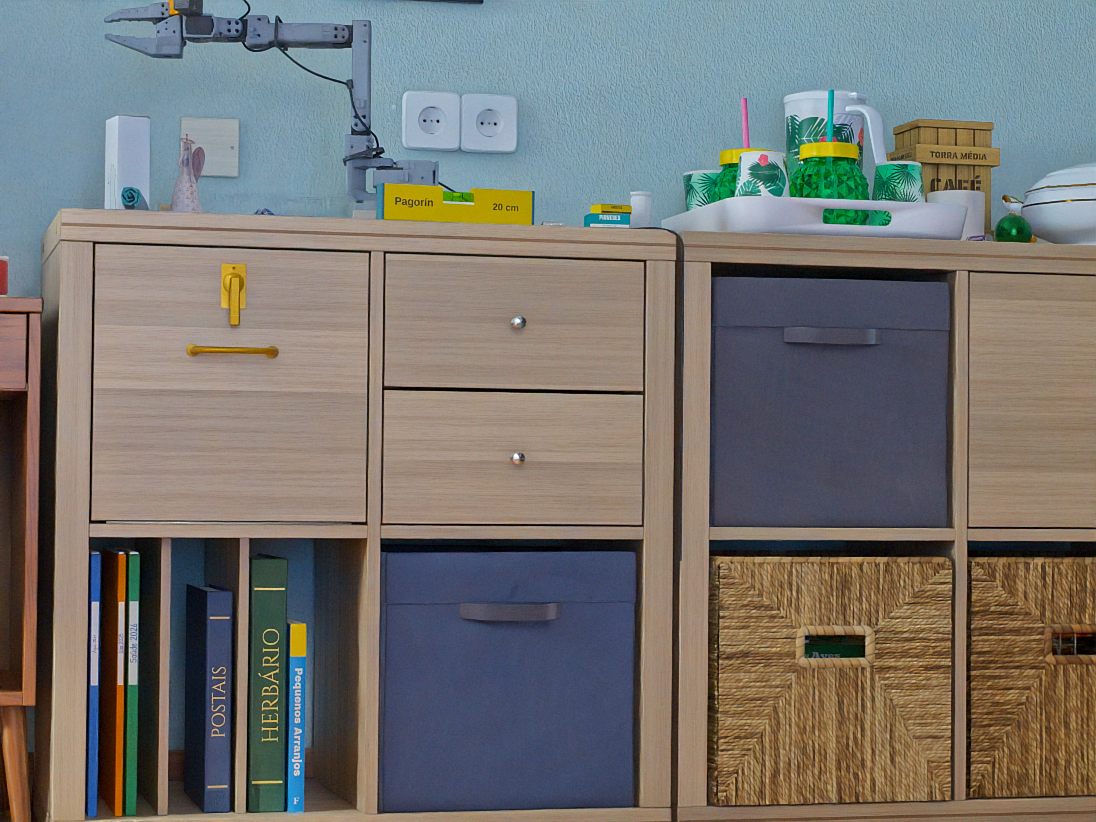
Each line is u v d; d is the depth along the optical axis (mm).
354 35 3241
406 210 3130
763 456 3243
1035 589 3338
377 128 3541
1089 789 3350
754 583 3222
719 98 3668
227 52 3491
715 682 3209
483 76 3581
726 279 3231
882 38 3733
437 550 3494
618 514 3184
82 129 3440
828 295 3268
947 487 3325
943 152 3605
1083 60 3813
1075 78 3809
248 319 3074
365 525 3104
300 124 3514
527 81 3597
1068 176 3453
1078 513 3342
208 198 3480
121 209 3044
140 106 3460
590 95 3620
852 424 3275
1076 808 3329
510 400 3153
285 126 3509
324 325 3097
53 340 3119
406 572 3122
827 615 3245
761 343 3245
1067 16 3808
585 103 3618
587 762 3176
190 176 3278
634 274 3197
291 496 3082
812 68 3705
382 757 3111
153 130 3464
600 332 3184
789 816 3229
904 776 3267
